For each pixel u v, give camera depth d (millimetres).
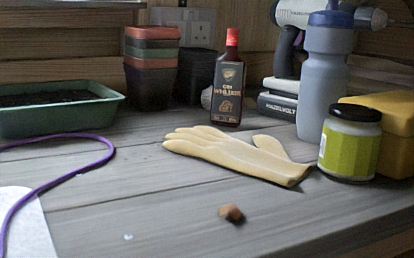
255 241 400
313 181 537
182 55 895
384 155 555
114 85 928
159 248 385
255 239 403
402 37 1086
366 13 681
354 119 516
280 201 481
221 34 1031
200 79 878
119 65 924
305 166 556
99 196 480
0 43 893
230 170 565
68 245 384
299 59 947
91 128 709
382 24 672
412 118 527
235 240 401
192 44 943
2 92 765
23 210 437
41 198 470
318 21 643
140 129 723
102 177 530
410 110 558
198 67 870
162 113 825
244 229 421
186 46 938
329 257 423
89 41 977
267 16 1082
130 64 831
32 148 618
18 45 910
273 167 566
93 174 538
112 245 387
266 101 825
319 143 673
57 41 945
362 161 520
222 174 551
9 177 519
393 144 543
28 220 418
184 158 602
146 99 821
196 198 483
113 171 549
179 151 608
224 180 533
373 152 521
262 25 1080
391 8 1109
